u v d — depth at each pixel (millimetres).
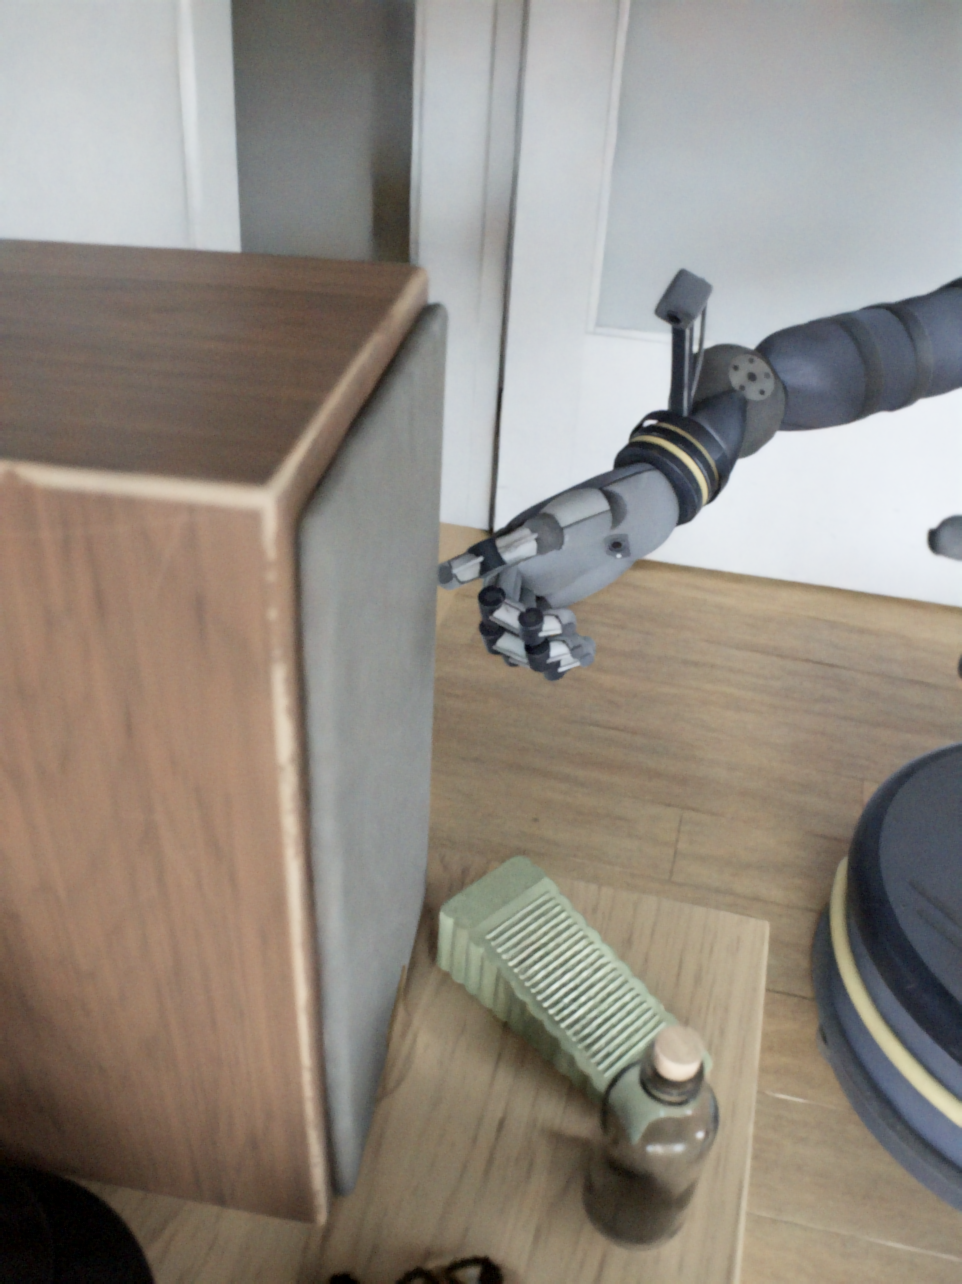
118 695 243
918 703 1709
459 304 1857
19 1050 333
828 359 663
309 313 300
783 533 1934
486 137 1694
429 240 1808
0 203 574
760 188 1640
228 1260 362
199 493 212
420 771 419
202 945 288
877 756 1594
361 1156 380
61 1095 345
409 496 314
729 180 1643
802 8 1490
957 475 1811
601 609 1886
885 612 1932
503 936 452
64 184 625
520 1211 384
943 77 1502
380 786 326
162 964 296
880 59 1506
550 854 1399
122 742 251
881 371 677
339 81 1971
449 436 1998
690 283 576
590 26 1544
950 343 698
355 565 251
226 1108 333
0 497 218
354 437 255
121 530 218
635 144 1640
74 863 277
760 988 474
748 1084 433
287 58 1970
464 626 1819
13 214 586
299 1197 359
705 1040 450
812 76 1538
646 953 488
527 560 612
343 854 279
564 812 1464
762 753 1587
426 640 390
